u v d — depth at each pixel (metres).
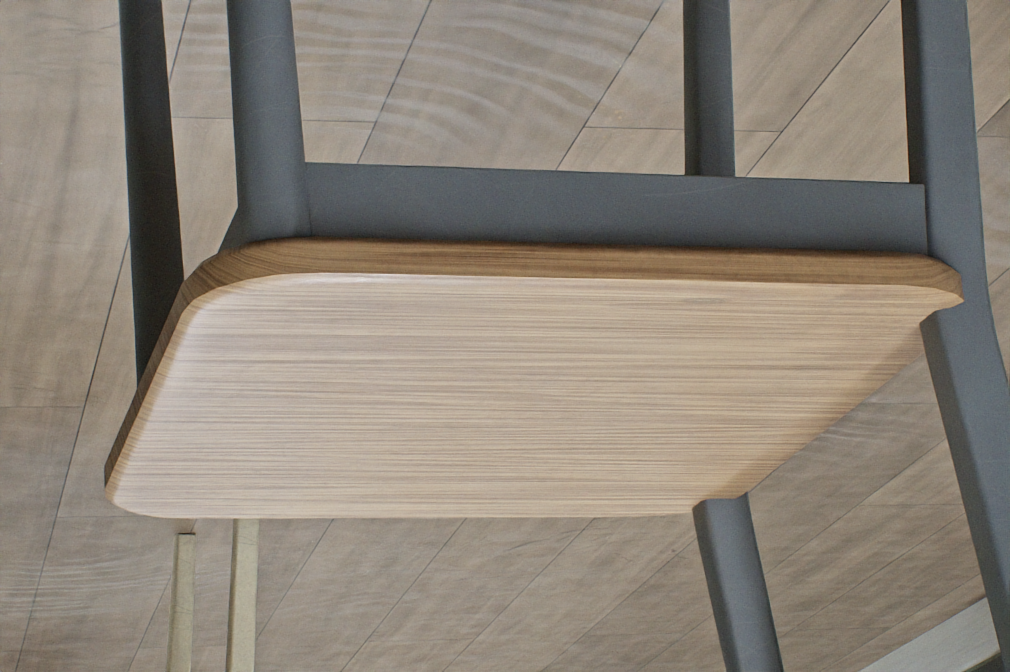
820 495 3.362
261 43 1.194
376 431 1.370
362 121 2.093
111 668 4.037
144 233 1.523
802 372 1.330
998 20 2.005
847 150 2.236
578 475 1.486
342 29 1.928
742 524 1.559
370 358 1.252
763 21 1.973
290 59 1.199
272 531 3.314
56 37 1.903
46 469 2.967
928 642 4.267
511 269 1.170
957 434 1.238
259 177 1.172
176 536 3.287
